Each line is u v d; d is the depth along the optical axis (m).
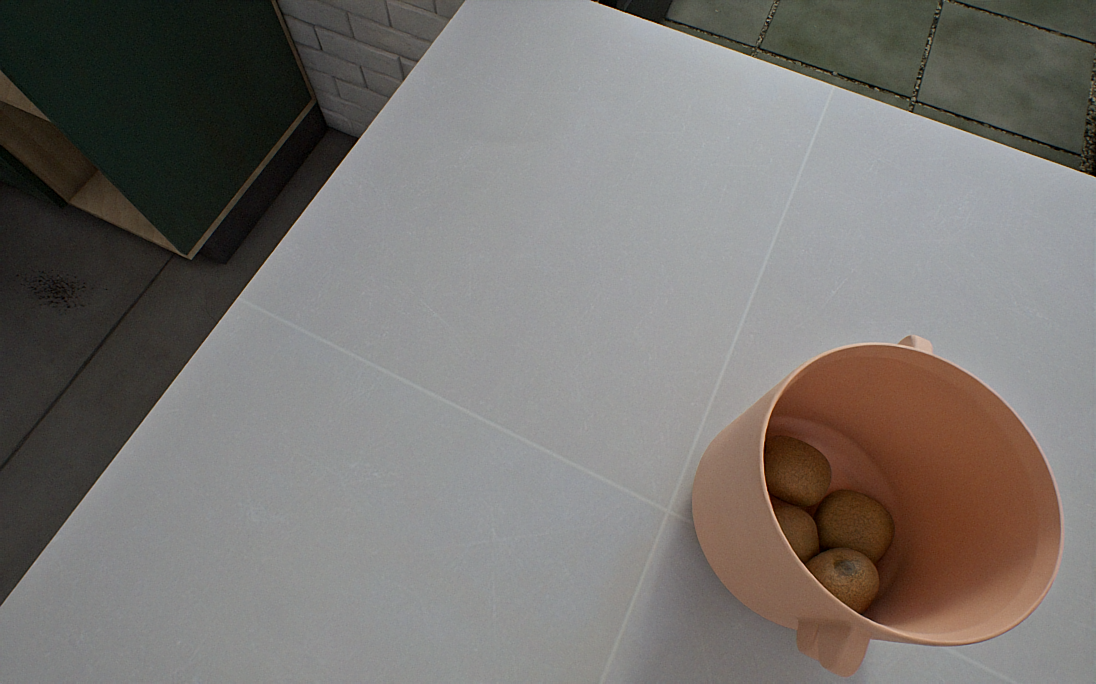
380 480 0.452
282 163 1.492
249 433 0.465
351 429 0.467
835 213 0.549
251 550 0.432
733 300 0.513
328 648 0.408
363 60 1.314
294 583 0.423
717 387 0.482
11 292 1.415
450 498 0.447
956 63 1.724
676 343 0.497
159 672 0.401
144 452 0.459
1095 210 0.552
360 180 0.559
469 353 0.492
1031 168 0.570
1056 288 0.520
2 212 1.502
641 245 0.534
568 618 0.416
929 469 0.385
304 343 0.495
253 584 0.423
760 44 1.750
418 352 0.492
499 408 0.474
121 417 1.299
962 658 0.408
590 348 0.495
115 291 1.418
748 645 0.410
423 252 0.529
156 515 0.441
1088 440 0.468
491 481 0.452
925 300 0.514
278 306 0.508
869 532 0.393
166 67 1.091
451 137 0.580
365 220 0.542
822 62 1.721
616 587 0.424
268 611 0.416
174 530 0.437
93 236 1.477
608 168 0.567
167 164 1.177
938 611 0.329
